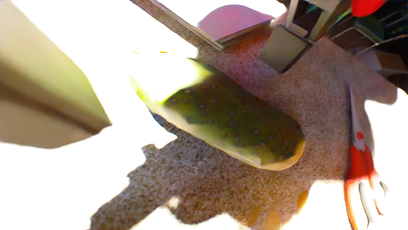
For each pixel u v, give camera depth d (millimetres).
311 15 72
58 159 60
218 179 82
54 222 54
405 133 195
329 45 194
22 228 51
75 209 57
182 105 53
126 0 97
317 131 128
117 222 60
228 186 83
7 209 51
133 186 66
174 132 81
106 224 59
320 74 161
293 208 94
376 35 944
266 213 86
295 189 99
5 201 51
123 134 71
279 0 1200
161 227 65
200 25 91
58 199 56
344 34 1665
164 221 67
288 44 75
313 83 150
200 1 99
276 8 172
